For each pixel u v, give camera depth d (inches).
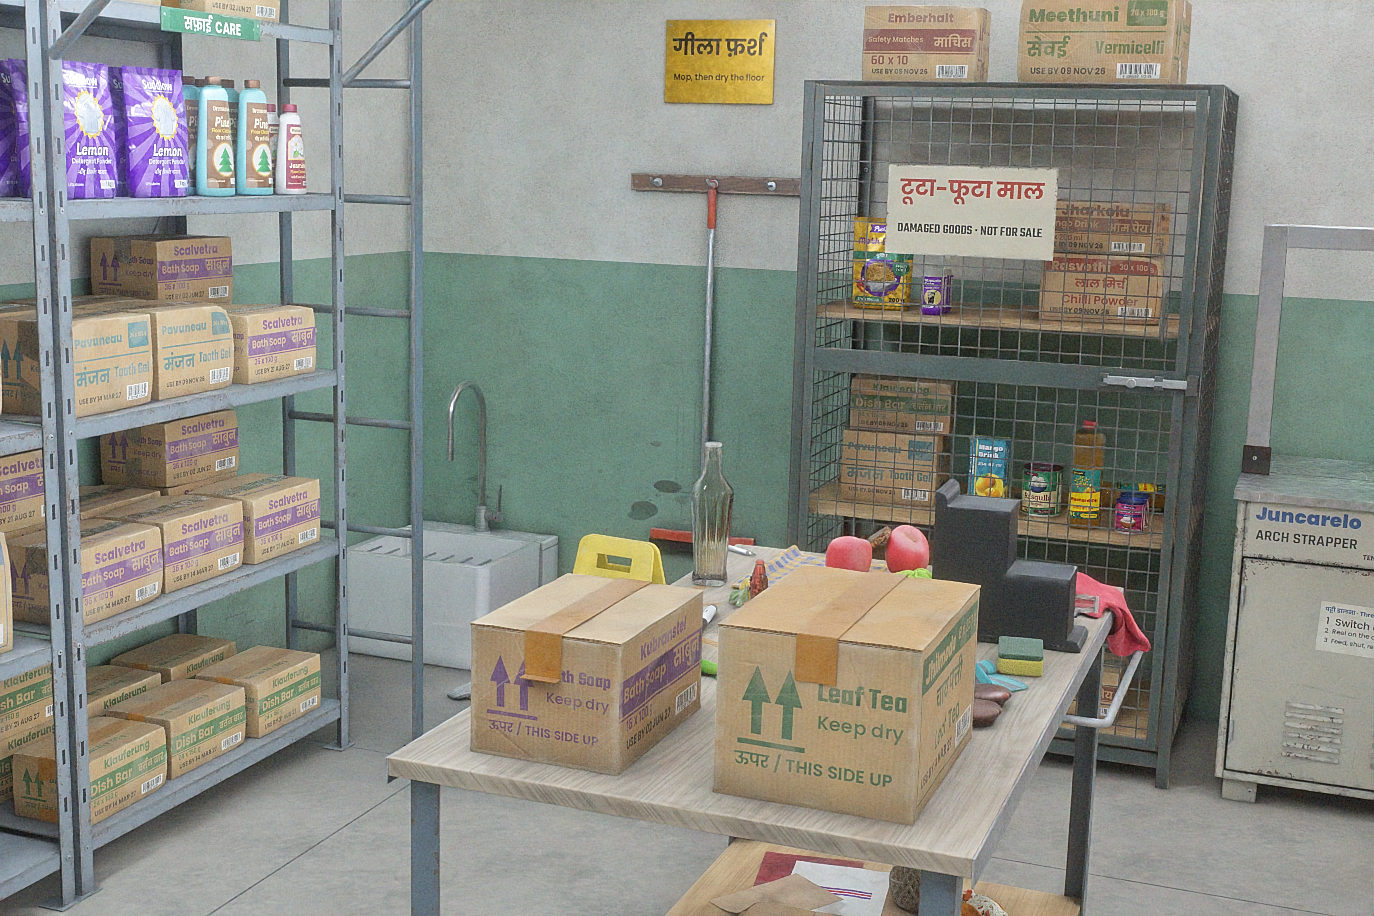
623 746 79.71
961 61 170.40
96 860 143.31
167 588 146.04
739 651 76.12
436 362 215.34
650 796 77.03
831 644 74.41
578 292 206.68
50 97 124.96
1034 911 118.82
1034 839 153.21
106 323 134.94
